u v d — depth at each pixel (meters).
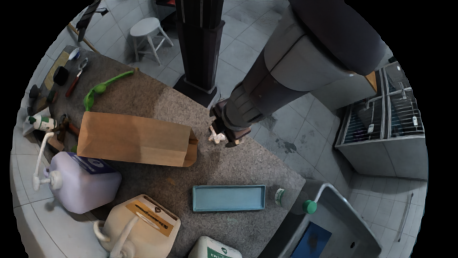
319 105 1.535
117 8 0.548
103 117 0.289
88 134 0.291
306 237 0.943
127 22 0.811
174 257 0.517
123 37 0.939
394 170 0.846
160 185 0.520
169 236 0.368
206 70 0.860
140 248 0.291
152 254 0.301
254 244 0.563
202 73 0.916
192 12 0.419
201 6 0.373
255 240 0.563
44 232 0.188
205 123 0.528
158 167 0.518
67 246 0.237
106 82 0.447
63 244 0.229
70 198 0.275
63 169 0.265
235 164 0.544
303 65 0.079
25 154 0.244
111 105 0.488
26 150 0.260
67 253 0.220
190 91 1.147
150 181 0.516
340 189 1.606
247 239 0.559
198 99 1.156
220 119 0.334
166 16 1.154
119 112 0.493
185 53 0.759
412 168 0.546
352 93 1.062
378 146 0.885
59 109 0.448
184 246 0.536
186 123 0.522
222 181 0.541
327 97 1.387
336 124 1.570
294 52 0.075
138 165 0.510
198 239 0.517
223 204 0.540
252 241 0.562
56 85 0.429
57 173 0.246
